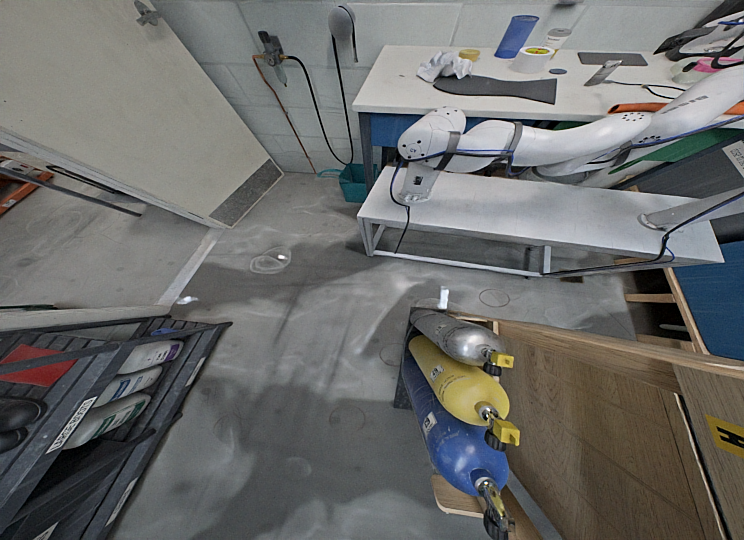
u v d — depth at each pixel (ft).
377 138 2.391
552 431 1.751
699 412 0.769
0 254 4.467
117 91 2.284
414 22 2.271
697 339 2.831
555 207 2.073
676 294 3.139
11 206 5.088
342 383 3.286
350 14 2.248
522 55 2.016
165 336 2.546
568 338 1.395
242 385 3.294
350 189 4.382
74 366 2.011
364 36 2.438
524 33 2.159
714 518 0.934
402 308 3.810
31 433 1.779
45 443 1.747
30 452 1.722
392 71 2.191
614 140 1.012
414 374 2.724
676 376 0.847
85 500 2.290
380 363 3.406
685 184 3.375
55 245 4.551
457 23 2.248
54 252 4.470
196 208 3.690
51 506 2.021
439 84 2.002
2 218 4.920
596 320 3.663
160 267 4.267
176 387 2.977
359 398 3.192
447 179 2.272
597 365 1.183
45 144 2.029
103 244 4.544
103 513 2.413
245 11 2.319
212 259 4.334
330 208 4.909
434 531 2.558
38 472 1.733
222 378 3.342
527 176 3.427
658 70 2.116
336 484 2.761
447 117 1.165
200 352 3.183
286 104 3.461
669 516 1.056
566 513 1.501
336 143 4.267
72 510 2.194
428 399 2.059
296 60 2.674
